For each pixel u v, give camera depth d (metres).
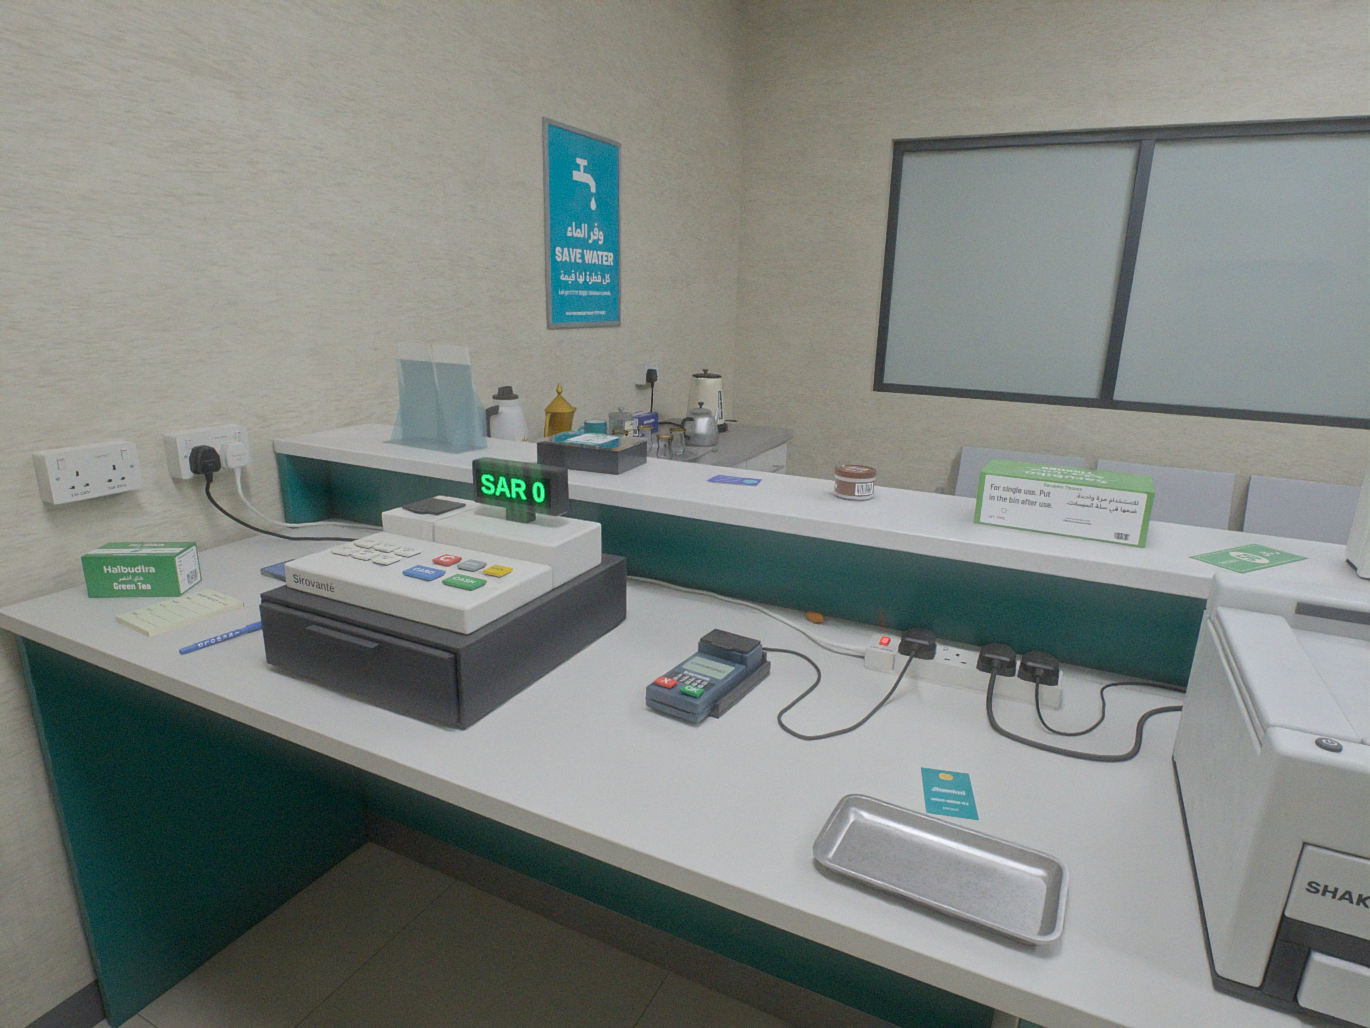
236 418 1.628
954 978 0.642
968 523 1.184
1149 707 1.057
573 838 0.799
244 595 1.361
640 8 2.754
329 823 1.949
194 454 1.507
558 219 2.498
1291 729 0.586
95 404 1.385
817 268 3.663
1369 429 2.948
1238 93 2.839
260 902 1.795
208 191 1.509
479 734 0.955
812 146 3.543
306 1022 1.558
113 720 1.446
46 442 1.325
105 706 1.429
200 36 1.453
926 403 3.591
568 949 1.754
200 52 1.457
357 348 1.879
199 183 1.492
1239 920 0.594
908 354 3.668
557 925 1.820
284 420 1.730
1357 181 2.822
